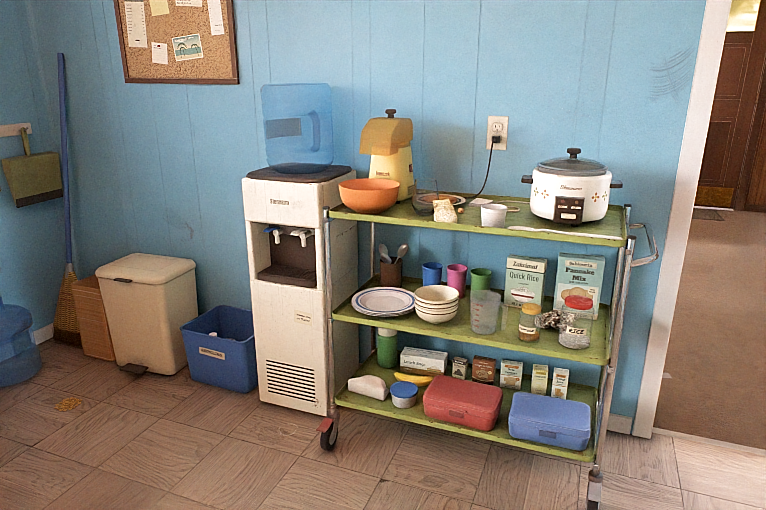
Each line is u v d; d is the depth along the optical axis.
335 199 1.952
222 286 2.554
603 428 1.591
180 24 2.210
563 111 1.799
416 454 1.934
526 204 1.862
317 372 2.064
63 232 2.776
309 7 2.005
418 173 2.043
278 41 2.088
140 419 2.127
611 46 1.694
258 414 2.158
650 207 1.790
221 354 2.260
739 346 2.690
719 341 2.739
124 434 2.039
